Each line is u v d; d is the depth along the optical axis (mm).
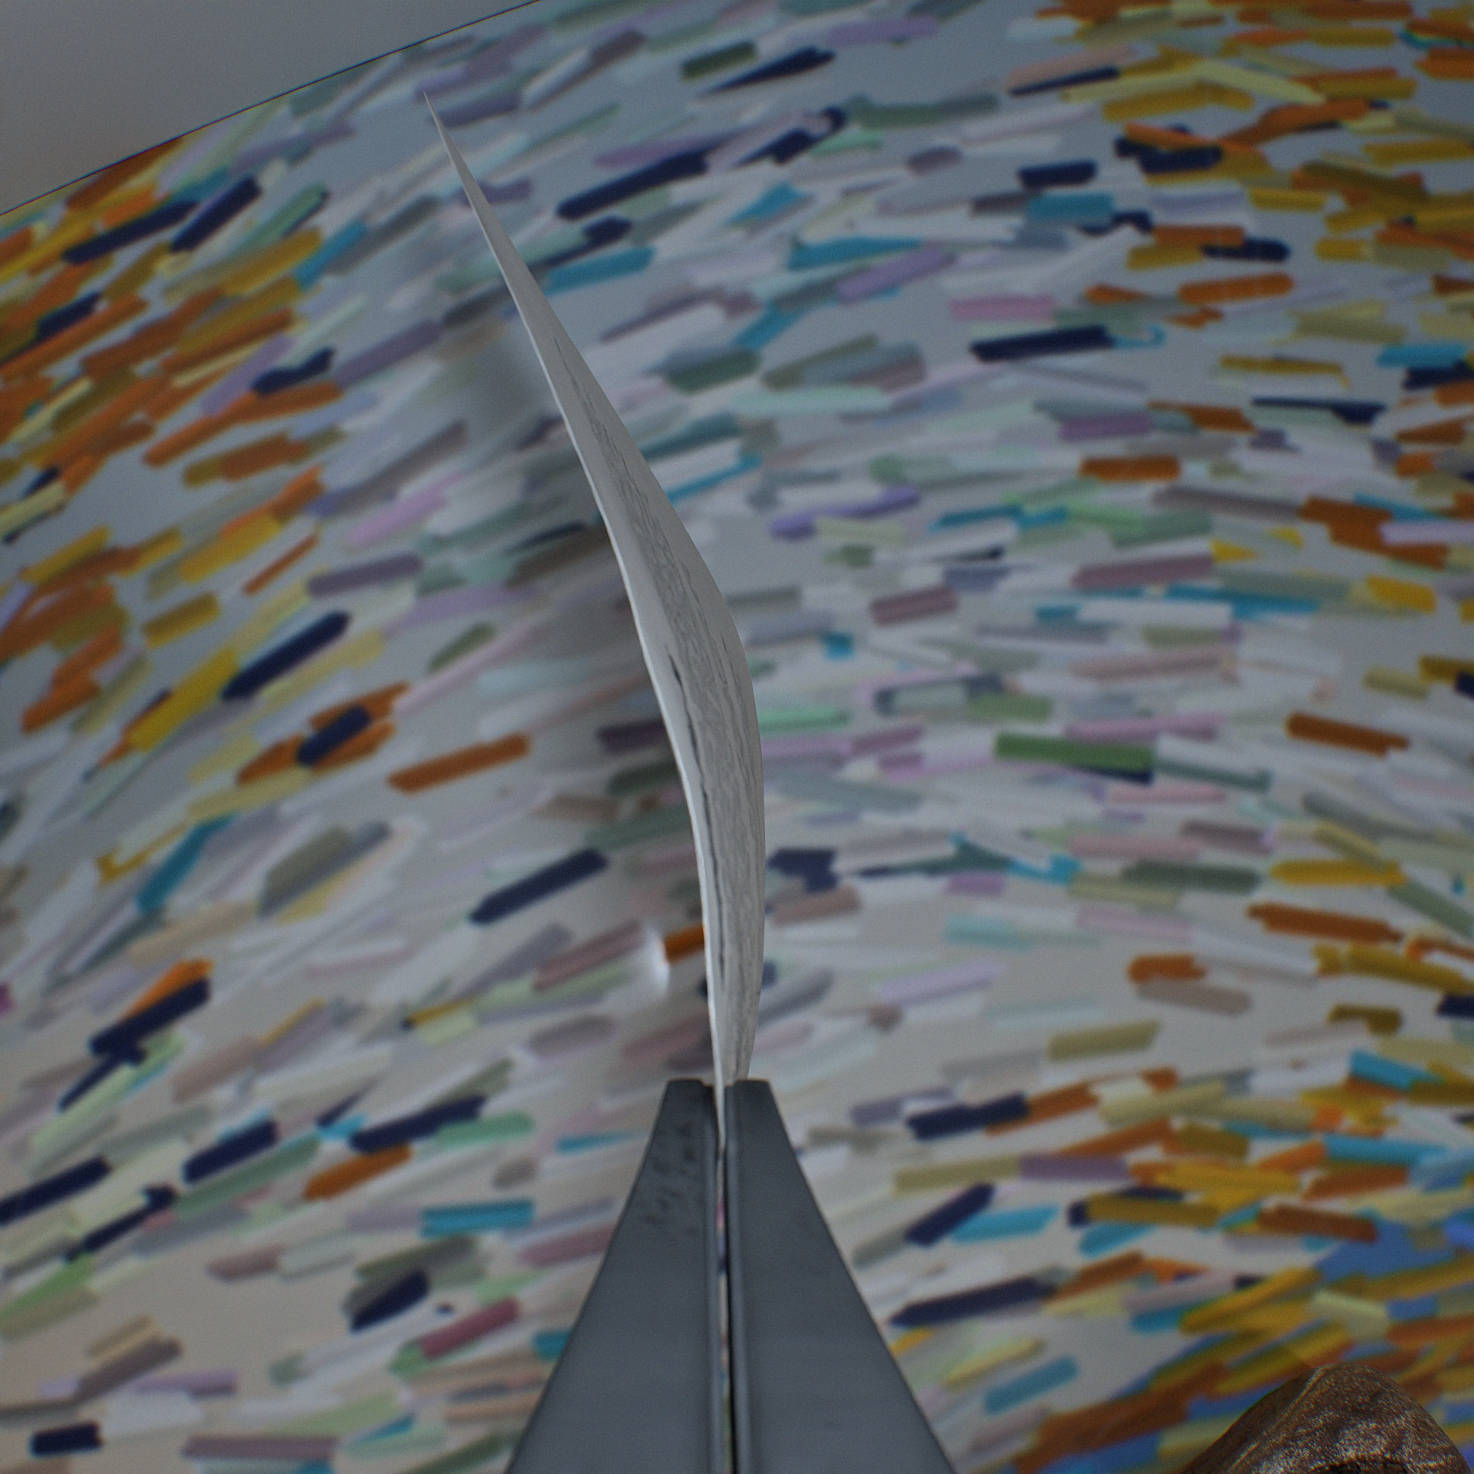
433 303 659
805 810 643
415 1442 607
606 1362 158
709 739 269
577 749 641
